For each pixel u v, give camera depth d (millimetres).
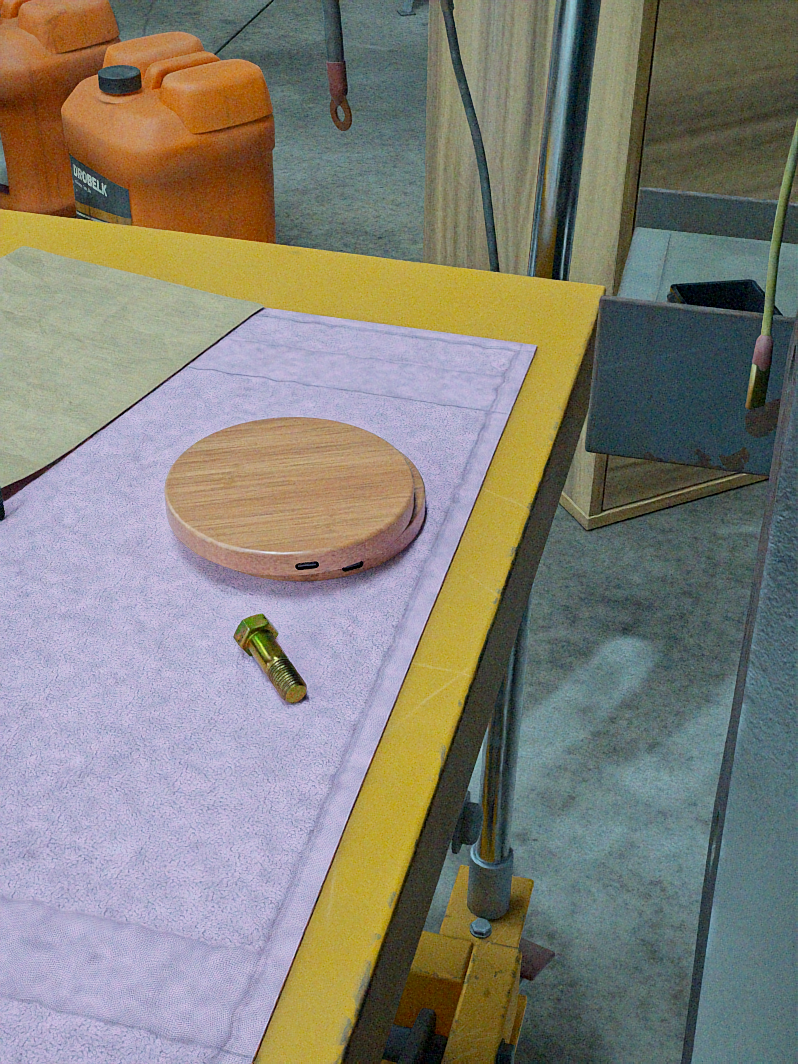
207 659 539
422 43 3628
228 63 2336
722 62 1656
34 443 652
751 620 396
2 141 2630
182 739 505
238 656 541
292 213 2791
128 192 2308
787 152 1769
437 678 535
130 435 663
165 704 519
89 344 728
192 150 2287
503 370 715
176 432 665
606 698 1699
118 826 472
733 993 372
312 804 481
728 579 1885
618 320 645
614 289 1761
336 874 460
